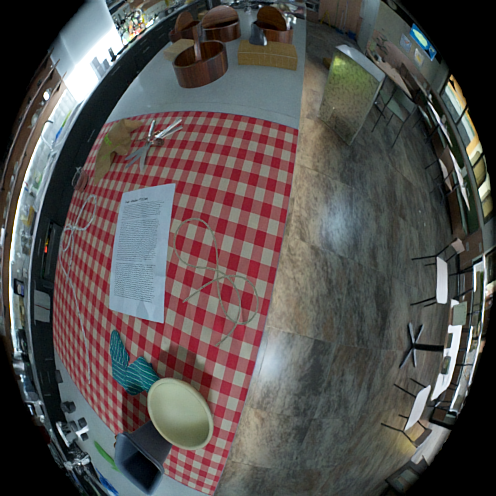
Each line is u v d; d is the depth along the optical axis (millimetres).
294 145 448
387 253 1334
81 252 438
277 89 502
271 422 1145
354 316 1264
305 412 1139
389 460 686
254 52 486
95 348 372
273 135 458
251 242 404
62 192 880
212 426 266
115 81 1067
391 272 1295
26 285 471
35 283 571
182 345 370
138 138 503
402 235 1350
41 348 543
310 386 1186
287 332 1291
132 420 326
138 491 229
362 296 1288
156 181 455
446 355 392
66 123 795
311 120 1658
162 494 246
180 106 515
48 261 791
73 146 864
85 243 443
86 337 380
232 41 616
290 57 477
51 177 680
